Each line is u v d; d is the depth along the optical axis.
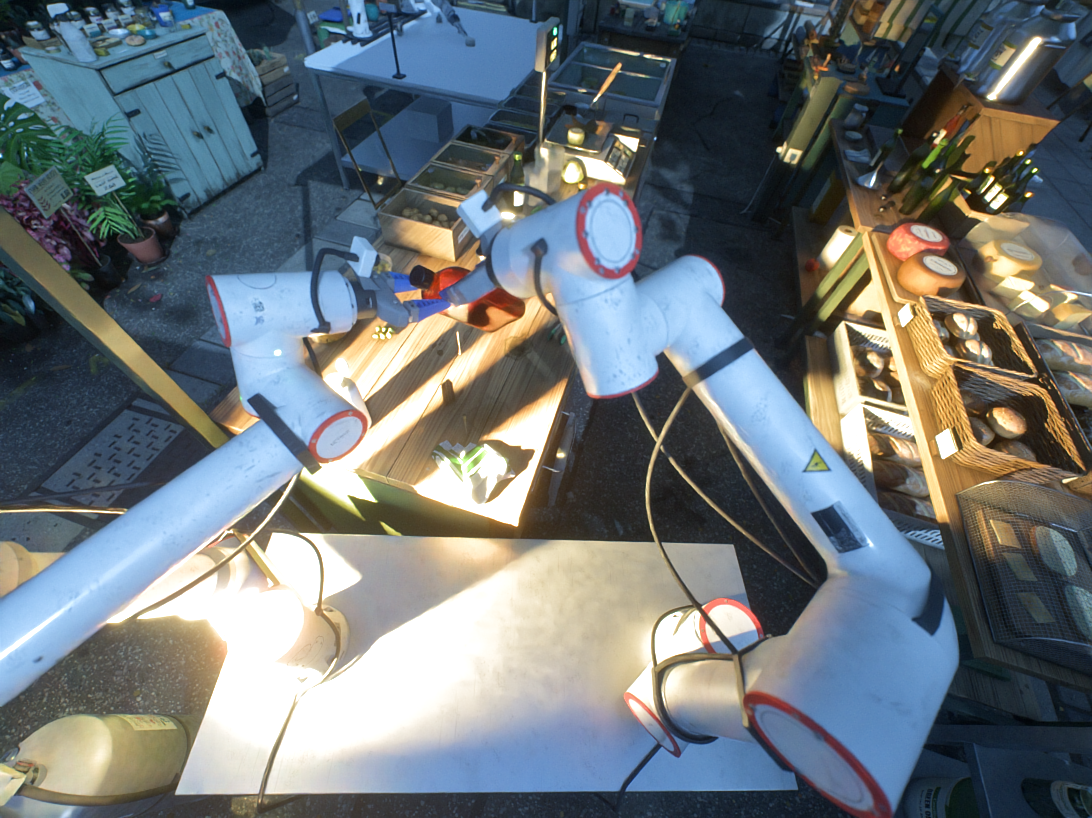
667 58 2.705
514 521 0.934
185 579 0.660
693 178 3.742
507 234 0.432
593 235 0.355
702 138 4.250
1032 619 0.854
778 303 2.799
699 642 0.751
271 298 0.481
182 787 0.744
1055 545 1.001
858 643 0.374
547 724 0.832
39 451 1.843
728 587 1.008
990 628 0.914
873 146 2.427
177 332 2.292
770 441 0.437
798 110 4.022
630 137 1.873
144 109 2.441
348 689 0.842
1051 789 0.901
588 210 0.349
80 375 2.087
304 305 0.503
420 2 3.603
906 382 1.347
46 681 1.386
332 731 0.802
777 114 4.425
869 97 2.742
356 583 0.956
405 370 1.142
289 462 0.491
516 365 1.180
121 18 2.493
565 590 0.979
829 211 2.836
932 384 1.336
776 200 3.215
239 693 0.826
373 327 1.227
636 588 0.992
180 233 2.788
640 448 2.069
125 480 1.798
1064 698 1.567
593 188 0.350
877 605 0.395
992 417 1.164
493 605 0.949
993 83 1.917
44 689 1.374
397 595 0.948
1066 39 1.749
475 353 1.196
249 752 0.777
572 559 1.021
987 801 0.936
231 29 3.273
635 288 0.438
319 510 1.495
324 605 0.901
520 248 0.409
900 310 1.545
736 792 1.346
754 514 1.908
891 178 2.227
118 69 2.281
